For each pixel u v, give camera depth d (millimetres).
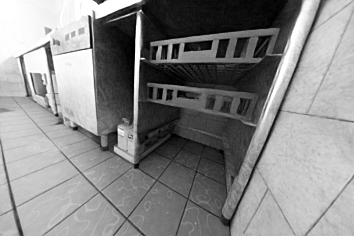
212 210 419
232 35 300
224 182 579
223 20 397
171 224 353
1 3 1516
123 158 653
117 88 644
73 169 511
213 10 359
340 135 120
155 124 652
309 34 209
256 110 297
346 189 102
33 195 367
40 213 321
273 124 268
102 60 527
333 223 105
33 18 1849
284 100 246
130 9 385
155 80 544
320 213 120
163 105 691
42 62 1054
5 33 1628
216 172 652
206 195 483
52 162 531
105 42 518
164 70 551
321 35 178
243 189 319
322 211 118
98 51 500
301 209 143
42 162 520
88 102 576
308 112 172
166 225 348
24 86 1934
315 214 124
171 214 384
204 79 703
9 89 1807
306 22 194
